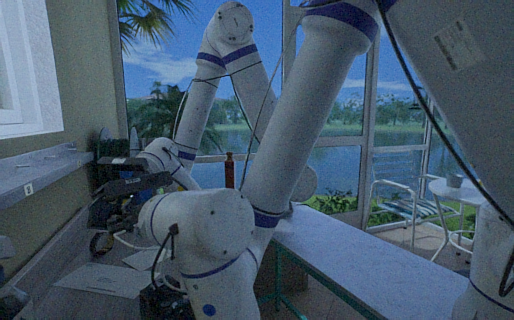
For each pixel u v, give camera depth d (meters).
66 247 0.763
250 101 0.914
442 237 2.588
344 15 0.394
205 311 0.375
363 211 2.618
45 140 0.743
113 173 1.151
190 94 0.992
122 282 0.663
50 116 0.859
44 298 0.609
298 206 1.307
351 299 0.672
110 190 0.458
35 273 0.598
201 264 0.365
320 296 1.751
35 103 0.819
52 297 0.612
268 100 0.917
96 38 1.340
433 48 0.283
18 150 0.614
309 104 0.441
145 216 0.424
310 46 0.433
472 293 0.533
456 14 0.257
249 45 0.863
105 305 0.585
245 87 0.896
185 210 0.355
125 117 1.770
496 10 0.244
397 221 2.846
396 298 0.647
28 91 0.806
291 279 1.764
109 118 1.514
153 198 0.455
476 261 0.523
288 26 2.048
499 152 0.287
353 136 2.449
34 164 0.672
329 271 0.761
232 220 0.355
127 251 0.817
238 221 0.363
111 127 1.550
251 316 0.400
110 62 1.625
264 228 0.501
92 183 1.132
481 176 0.331
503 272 0.345
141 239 0.897
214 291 0.370
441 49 0.277
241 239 0.363
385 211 2.596
